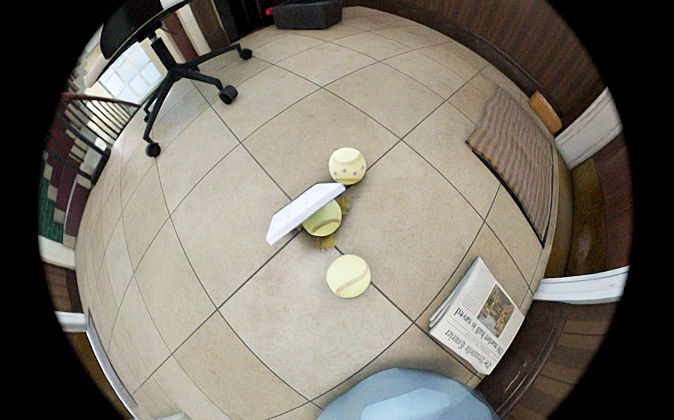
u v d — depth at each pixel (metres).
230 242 0.342
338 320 0.297
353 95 0.455
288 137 0.413
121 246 0.332
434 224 0.345
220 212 0.361
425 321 0.288
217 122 0.446
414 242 0.336
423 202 0.359
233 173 0.389
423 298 0.303
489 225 0.340
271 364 0.266
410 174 0.378
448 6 0.487
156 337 0.254
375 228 0.346
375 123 0.421
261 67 0.531
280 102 0.454
